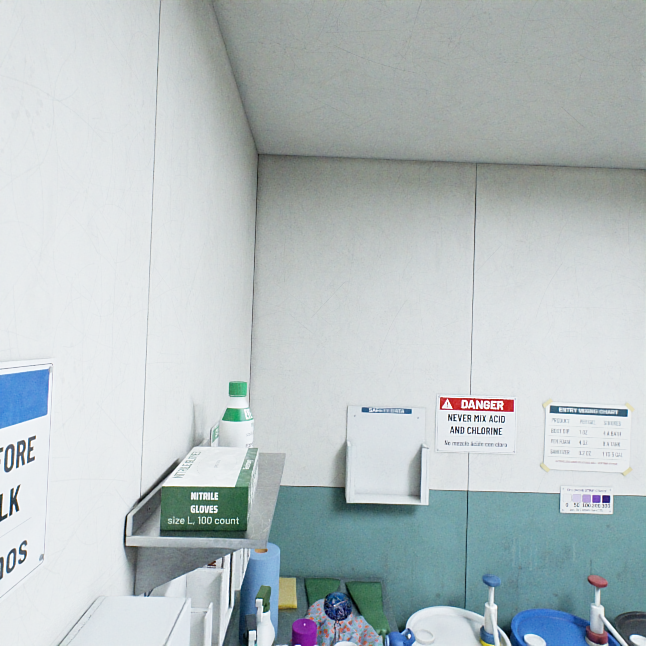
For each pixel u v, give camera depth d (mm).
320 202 1955
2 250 382
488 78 1335
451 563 1936
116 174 592
